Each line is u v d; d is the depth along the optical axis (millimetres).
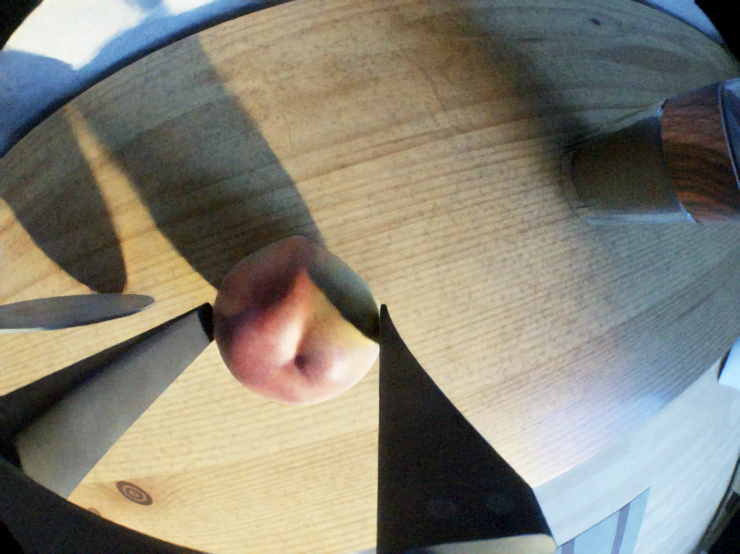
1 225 186
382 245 217
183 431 218
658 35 220
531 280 229
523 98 216
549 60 214
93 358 94
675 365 254
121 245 202
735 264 255
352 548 240
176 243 206
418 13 203
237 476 225
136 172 198
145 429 215
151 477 219
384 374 98
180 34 224
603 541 927
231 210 207
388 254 218
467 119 214
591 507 895
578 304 235
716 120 85
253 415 221
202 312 161
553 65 215
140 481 219
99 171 194
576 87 218
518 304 230
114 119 191
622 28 216
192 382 215
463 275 224
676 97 115
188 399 216
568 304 234
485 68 211
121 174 197
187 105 197
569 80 217
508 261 226
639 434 881
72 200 194
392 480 56
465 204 220
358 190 213
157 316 209
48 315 122
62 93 206
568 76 217
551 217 226
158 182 200
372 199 214
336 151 209
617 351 243
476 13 206
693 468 967
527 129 218
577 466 862
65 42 150
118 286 204
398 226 217
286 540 234
